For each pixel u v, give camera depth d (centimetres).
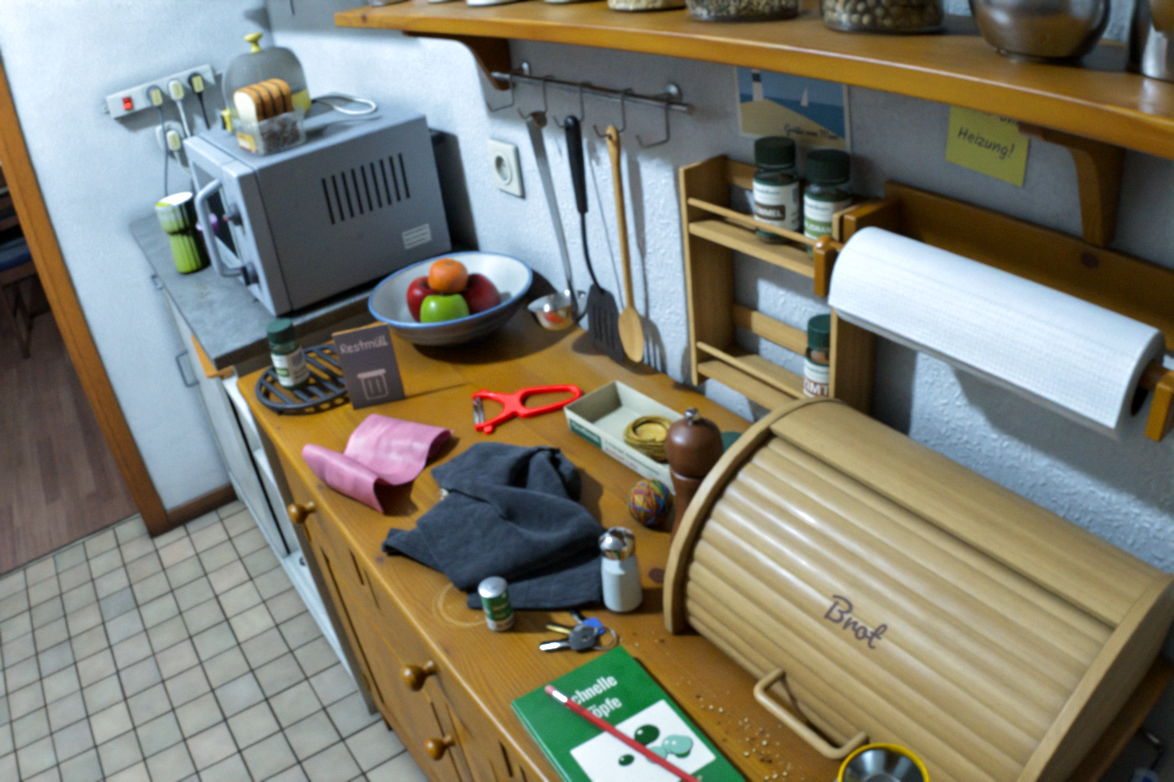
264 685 186.7
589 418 109.3
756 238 85.2
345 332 112.8
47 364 356.6
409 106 154.1
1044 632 51.6
